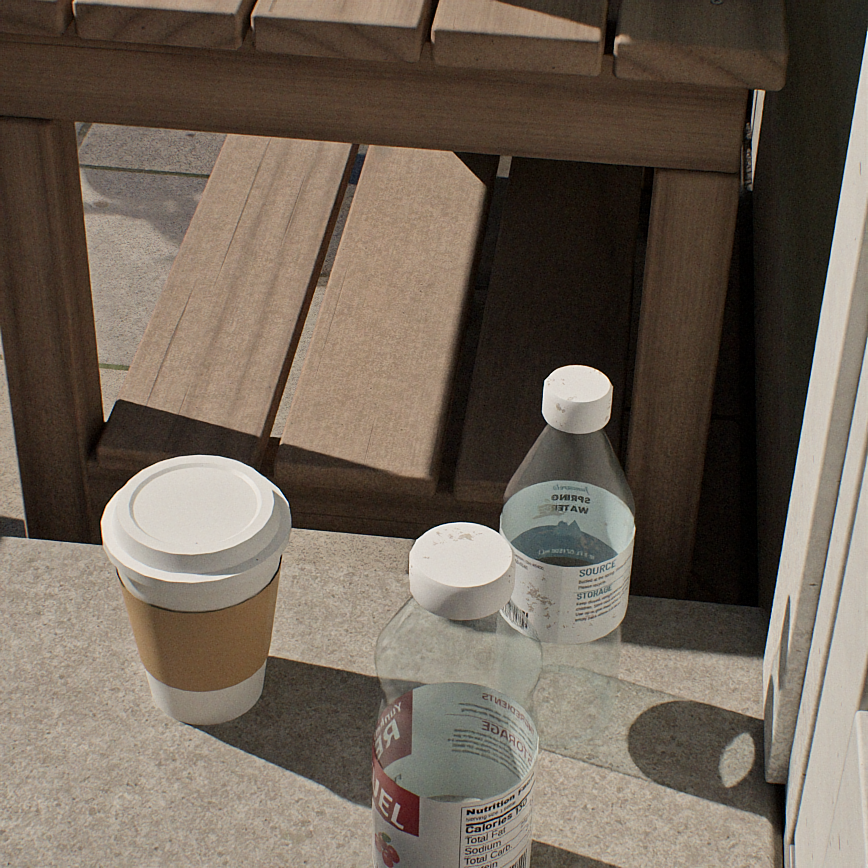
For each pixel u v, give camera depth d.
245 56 1.008
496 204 1.759
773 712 0.975
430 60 0.998
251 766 0.994
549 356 1.246
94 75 1.024
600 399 0.902
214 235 1.349
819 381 0.899
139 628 0.981
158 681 1.004
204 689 0.994
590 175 1.428
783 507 1.229
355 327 1.265
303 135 1.032
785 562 0.981
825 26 1.234
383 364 1.234
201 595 0.947
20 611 1.080
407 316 1.277
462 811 0.860
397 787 0.865
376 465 1.153
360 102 1.017
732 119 1.000
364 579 1.109
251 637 0.984
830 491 0.875
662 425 1.115
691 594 1.355
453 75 1.002
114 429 1.173
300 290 1.298
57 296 1.107
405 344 1.252
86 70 1.023
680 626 1.085
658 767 1.002
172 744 1.005
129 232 1.704
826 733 0.858
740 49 0.946
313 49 0.968
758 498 1.424
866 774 0.748
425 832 0.872
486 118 1.014
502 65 0.962
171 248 1.686
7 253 1.094
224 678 0.992
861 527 0.805
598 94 0.999
